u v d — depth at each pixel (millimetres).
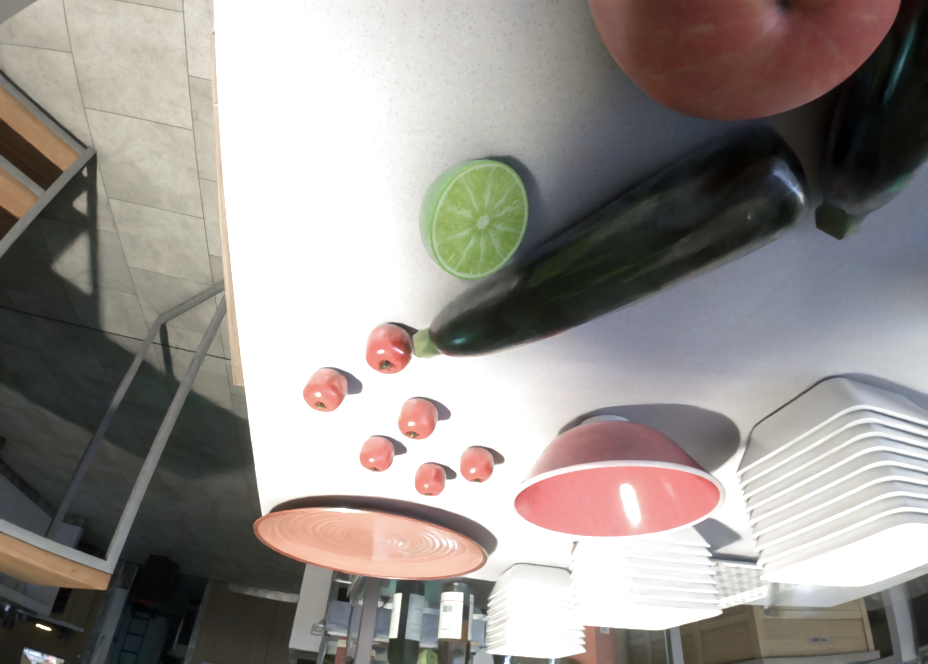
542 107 197
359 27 178
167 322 1850
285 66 191
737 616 2511
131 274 1654
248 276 286
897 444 265
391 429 419
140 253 1572
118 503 3783
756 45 106
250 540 4176
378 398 381
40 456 3169
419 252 262
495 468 463
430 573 717
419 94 197
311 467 494
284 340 332
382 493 534
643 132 201
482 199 206
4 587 3071
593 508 405
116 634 9150
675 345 306
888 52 137
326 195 238
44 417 2651
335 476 507
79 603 4964
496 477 479
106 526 4449
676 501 373
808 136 194
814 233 232
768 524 313
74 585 1023
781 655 2306
